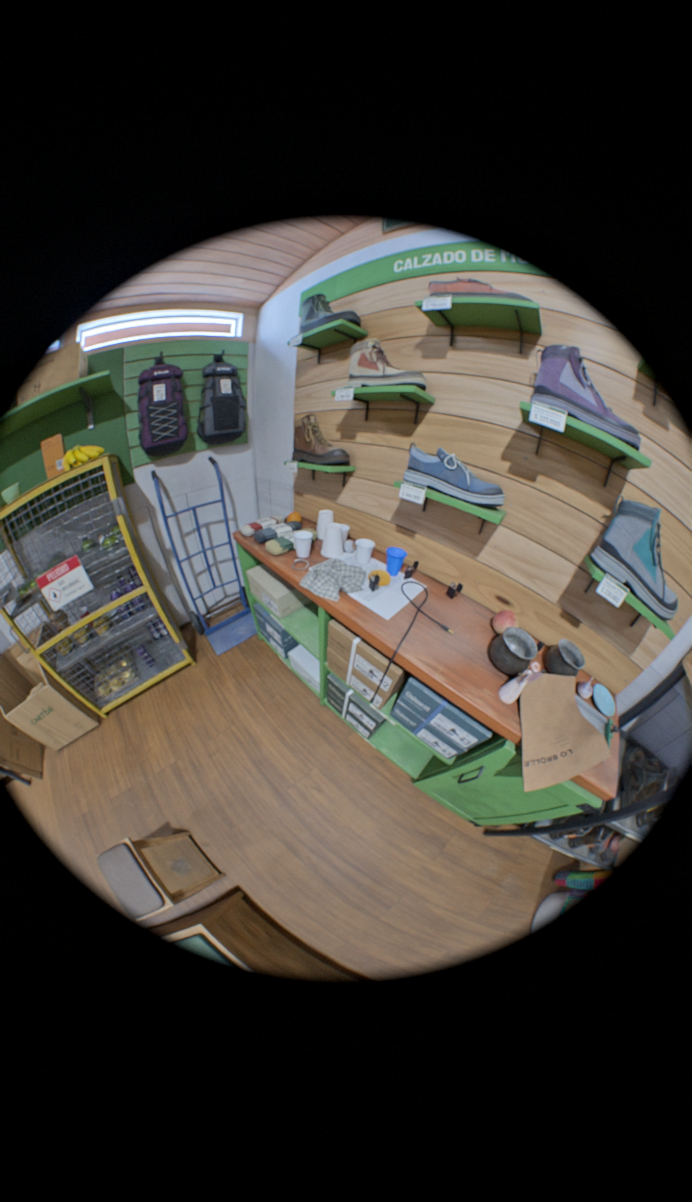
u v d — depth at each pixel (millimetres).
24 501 225
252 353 802
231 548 1318
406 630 580
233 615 1584
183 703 1060
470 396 403
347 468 768
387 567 768
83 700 658
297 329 577
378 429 650
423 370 435
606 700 353
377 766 927
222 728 998
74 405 311
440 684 464
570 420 208
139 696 1013
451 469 481
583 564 388
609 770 202
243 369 843
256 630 1562
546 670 473
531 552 497
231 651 1404
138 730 851
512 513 494
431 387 456
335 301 390
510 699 399
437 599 693
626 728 325
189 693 1118
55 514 508
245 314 569
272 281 368
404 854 568
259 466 1290
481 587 661
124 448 667
